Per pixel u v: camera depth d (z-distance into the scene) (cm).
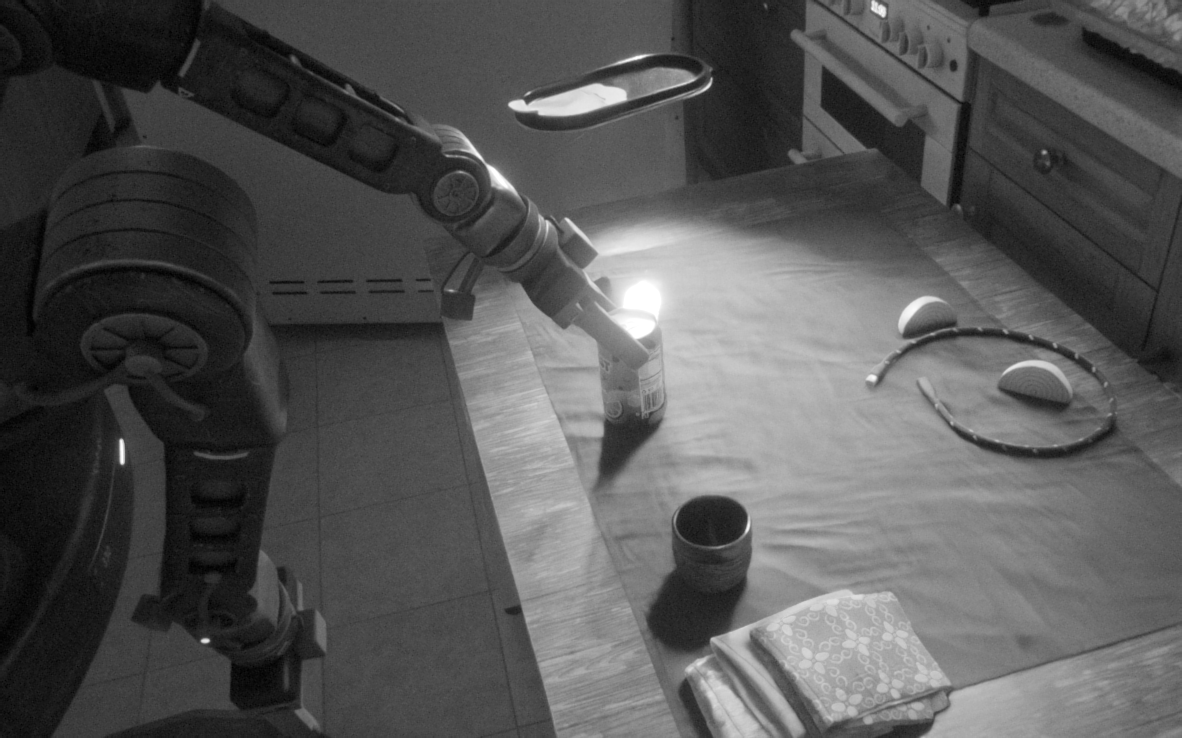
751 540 89.9
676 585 92.7
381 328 267.9
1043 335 118.6
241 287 49.0
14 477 86.4
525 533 99.4
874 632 84.0
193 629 76.3
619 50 214.1
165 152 49.2
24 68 70.7
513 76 219.4
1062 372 112.9
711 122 289.0
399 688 176.8
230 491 64.8
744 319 125.7
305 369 255.6
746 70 253.7
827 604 85.1
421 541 204.7
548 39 214.1
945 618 87.5
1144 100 122.3
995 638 85.4
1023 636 85.4
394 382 248.3
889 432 107.0
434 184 85.0
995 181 154.0
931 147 167.1
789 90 227.2
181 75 72.8
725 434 108.8
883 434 106.9
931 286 128.4
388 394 244.7
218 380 53.4
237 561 70.7
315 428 236.3
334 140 80.3
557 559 96.4
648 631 88.8
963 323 121.5
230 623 76.8
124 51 70.8
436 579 196.3
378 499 215.5
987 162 155.2
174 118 232.2
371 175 82.8
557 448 109.2
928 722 79.3
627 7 208.9
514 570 95.7
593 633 89.1
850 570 92.5
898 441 105.8
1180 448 102.0
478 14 212.5
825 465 103.8
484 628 185.9
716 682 81.7
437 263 142.5
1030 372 108.8
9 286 48.4
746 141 262.7
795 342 121.1
